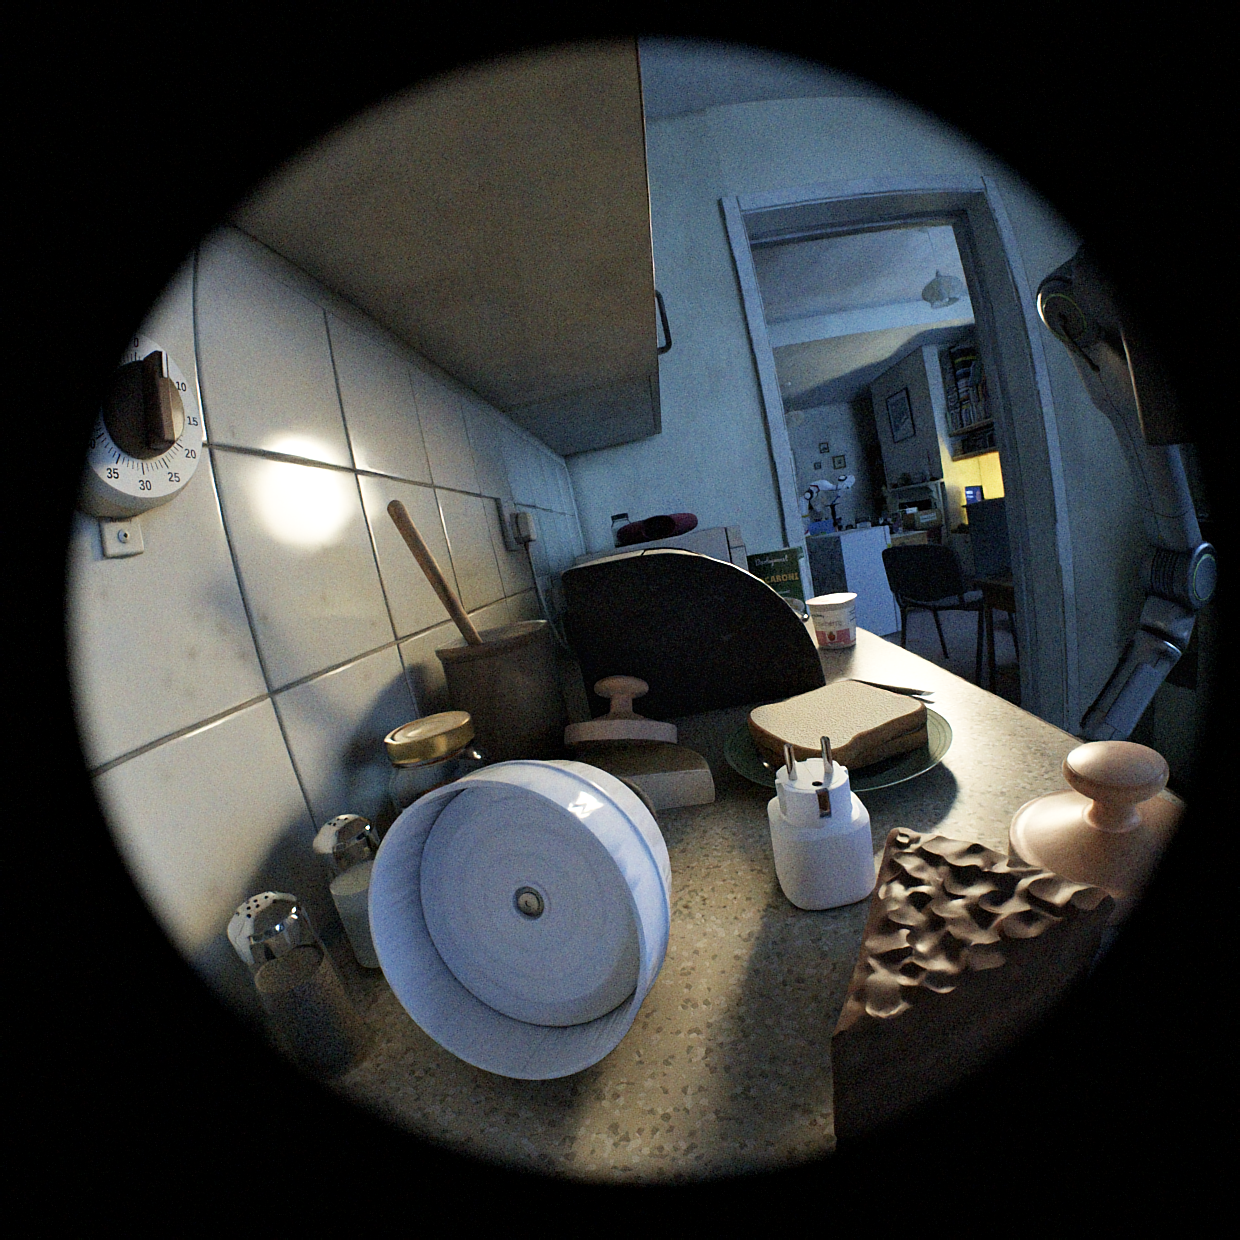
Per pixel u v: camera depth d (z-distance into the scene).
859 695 0.406
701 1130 0.146
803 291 3.531
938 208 1.434
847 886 0.236
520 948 0.199
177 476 0.215
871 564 3.792
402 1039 0.202
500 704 0.433
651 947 0.165
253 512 0.296
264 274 0.322
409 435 0.533
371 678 0.393
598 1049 0.161
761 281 3.269
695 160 1.360
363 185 0.304
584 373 0.818
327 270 0.390
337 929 0.286
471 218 0.377
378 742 0.385
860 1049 0.113
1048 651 1.591
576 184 0.363
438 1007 0.186
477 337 0.602
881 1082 0.118
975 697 0.440
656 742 0.417
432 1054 0.193
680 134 1.348
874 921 0.151
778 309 3.806
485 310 0.539
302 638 0.323
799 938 0.227
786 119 1.323
